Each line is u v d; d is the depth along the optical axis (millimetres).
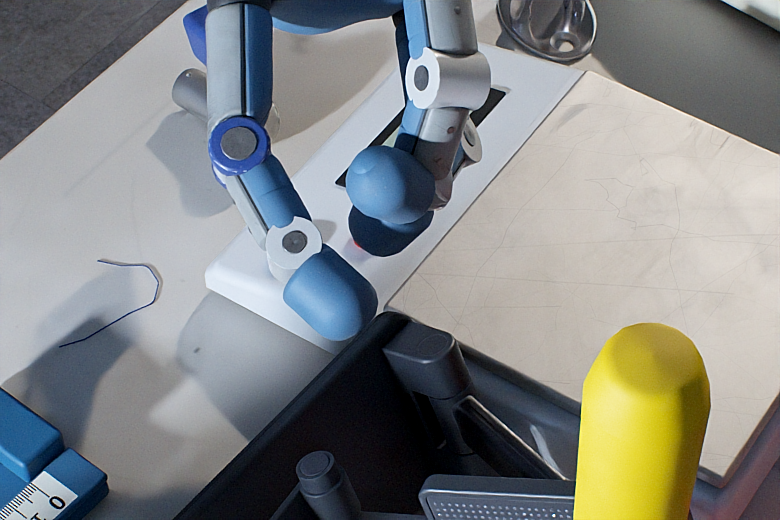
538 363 599
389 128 685
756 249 626
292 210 557
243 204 560
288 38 748
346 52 742
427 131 550
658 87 726
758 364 596
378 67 737
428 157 553
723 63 734
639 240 630
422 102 546
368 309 550
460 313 612
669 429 350
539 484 501
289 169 704
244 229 667
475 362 605
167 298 667
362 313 549
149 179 703
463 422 573
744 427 581
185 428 632
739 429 581
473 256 627
